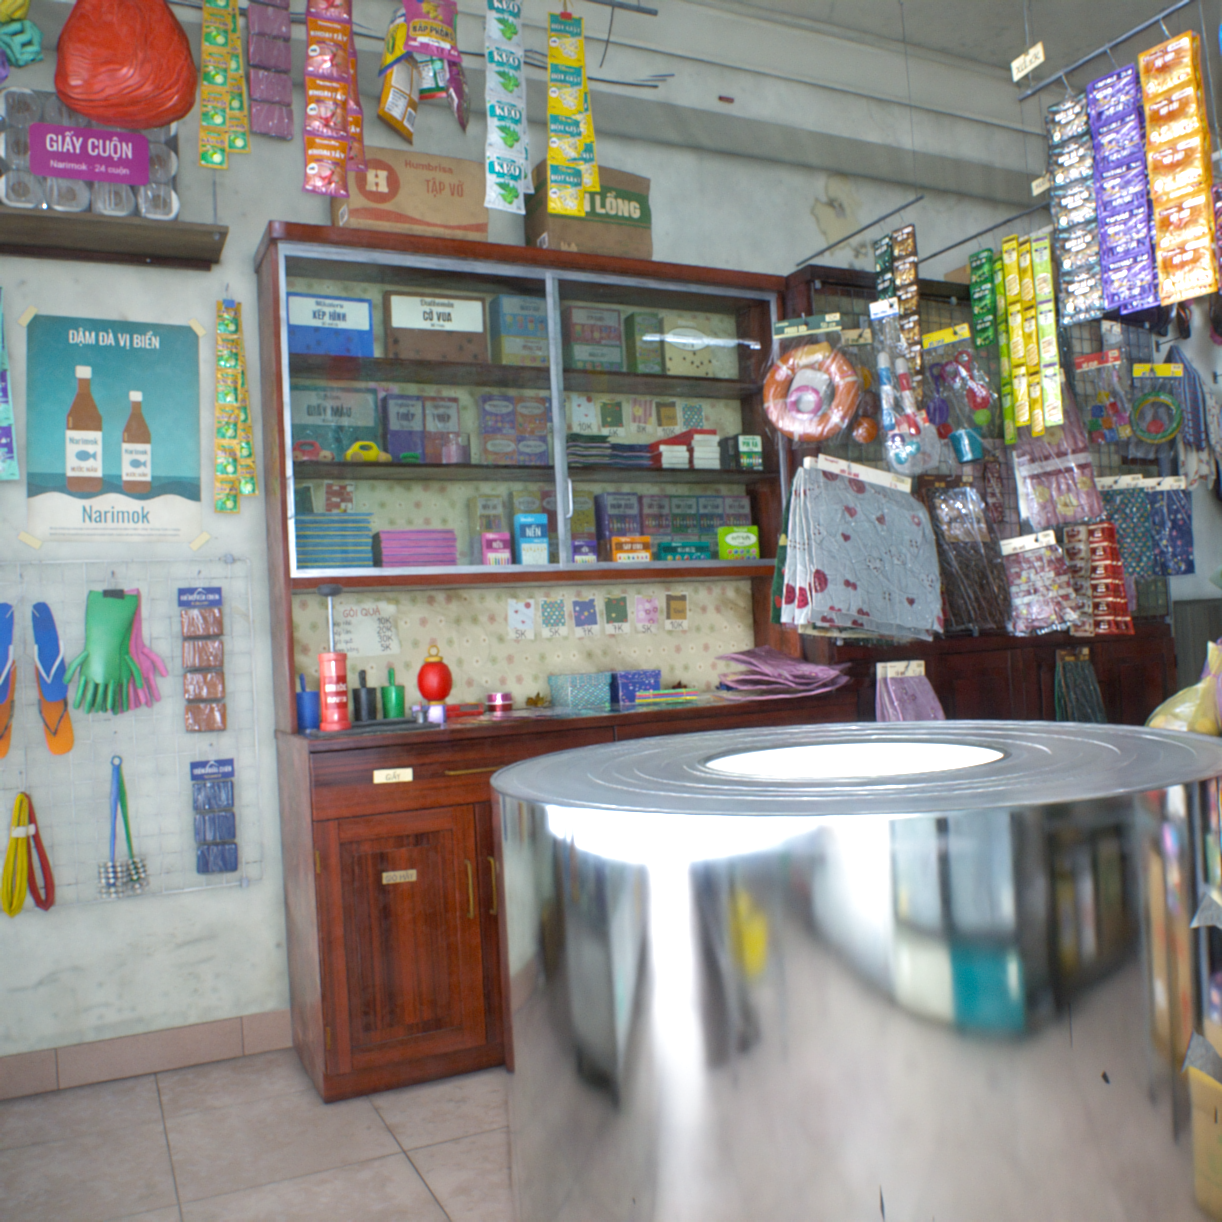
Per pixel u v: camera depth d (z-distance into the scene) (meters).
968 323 3.614
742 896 1.349
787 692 3.099
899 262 3.318
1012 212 4.276
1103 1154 1.307
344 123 2.685
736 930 1.352
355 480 3.095
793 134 3.581
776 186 3.787
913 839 1.298
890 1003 1.297
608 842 1.456
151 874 2.813
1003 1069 1.290
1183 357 4.493
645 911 1.418
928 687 3.360
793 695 3.044
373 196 2.917
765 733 2.426
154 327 2.889
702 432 3.384
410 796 2.627
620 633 3.432
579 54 2.965
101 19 2.364
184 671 2.885
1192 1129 1.366
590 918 1.483
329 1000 2.521
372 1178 2.185
